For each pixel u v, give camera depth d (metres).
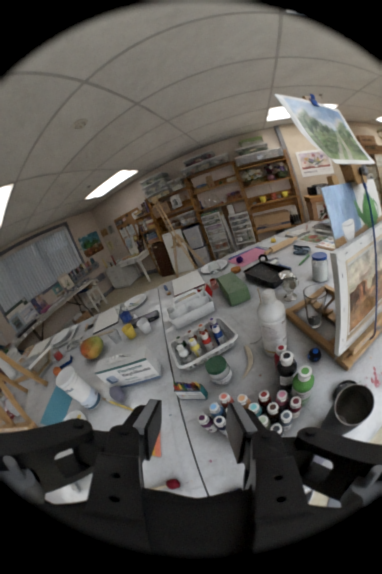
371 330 0.319
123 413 0.478
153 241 3.776
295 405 0.280
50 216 2.497
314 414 0.295
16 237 2.056
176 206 3.300
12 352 1.503
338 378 0.345
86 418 0.456
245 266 1.242
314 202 2.258
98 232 4.335
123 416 0.465
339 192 0.265
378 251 0.315
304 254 1.072
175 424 0.411
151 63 0.453
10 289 1.994
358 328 0.332
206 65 0.581
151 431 0.059
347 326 0.316
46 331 2.567
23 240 2.288
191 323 0.870
